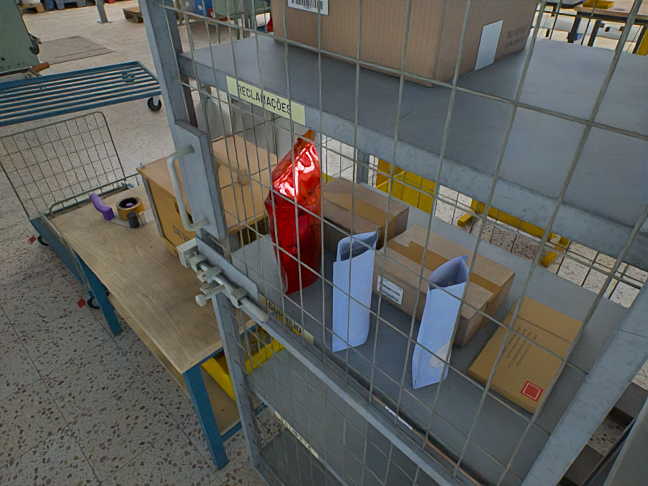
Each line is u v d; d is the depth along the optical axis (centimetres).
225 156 128.4
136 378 186.3
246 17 579.6
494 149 42.1
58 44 597.6
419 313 79.0
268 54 67.7
